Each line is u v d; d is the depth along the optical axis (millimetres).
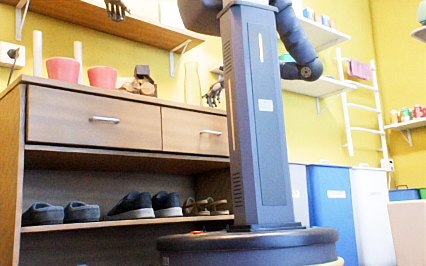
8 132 1314
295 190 2075
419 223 973
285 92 2787
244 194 1109
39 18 1782
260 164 1123
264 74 1194
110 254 1754
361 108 3204
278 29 1574
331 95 2984
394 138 3517
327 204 2225
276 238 995
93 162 1547
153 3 2196
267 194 1112
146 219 1468
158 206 1640
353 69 3204
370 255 2403
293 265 1006
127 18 1846
